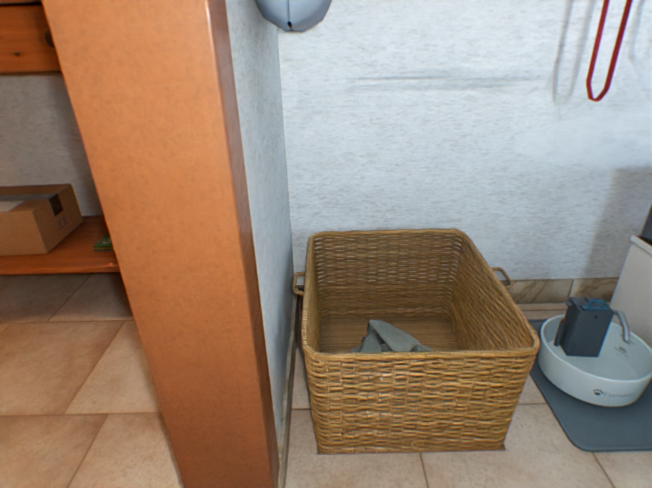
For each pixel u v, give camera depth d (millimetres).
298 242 1143
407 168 1049
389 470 782
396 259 1169
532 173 1057
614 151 1032
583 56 933
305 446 831
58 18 340
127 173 401
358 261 1114
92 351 1094
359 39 914
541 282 1196
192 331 489
